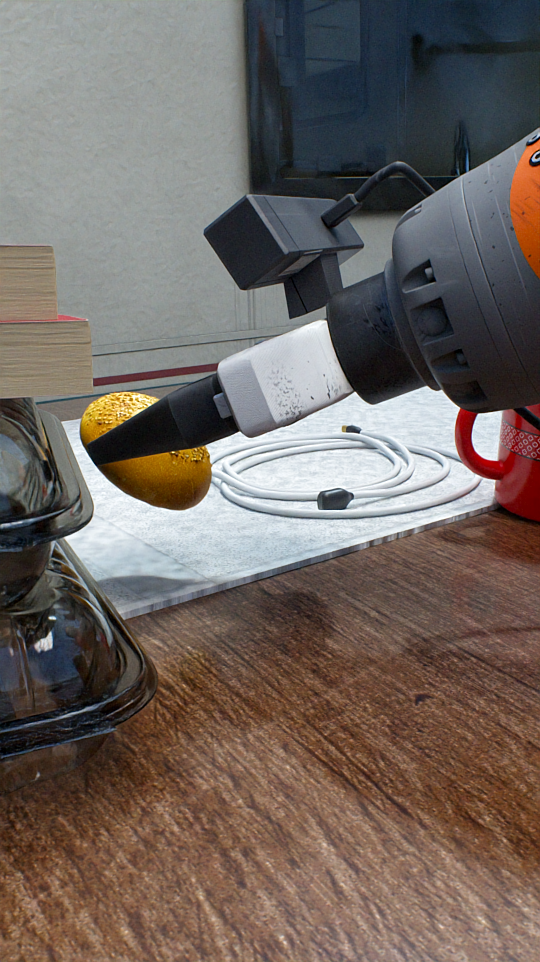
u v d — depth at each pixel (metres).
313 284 0.421
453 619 0.451
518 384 0.379
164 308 1.338
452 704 0.375
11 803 0.320
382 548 0.546
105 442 0.442
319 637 0.437
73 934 0.261
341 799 0.318
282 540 0.552
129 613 0.463
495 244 0.355
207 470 0.481
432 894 0.272
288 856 0.290
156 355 1.348
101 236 1.267
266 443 0.764
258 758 0.343
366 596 0.481
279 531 0.567
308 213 0.425
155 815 0.312
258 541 0.551
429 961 0.248
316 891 0.275
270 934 0.259
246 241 0.375
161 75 1.257
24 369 0.322
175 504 0.465
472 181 0.375
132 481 0.452
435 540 0.556
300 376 0.389
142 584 0.494
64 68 1.192
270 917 0.265
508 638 0.430
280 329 1.439
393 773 0.331
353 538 0.552
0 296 0.319
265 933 0.260
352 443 0.749
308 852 0.292
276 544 0.546
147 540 0.559
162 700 0.385
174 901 0.273
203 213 1.334
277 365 0.383
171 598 0.476
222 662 0.416
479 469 0.585
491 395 0.387
